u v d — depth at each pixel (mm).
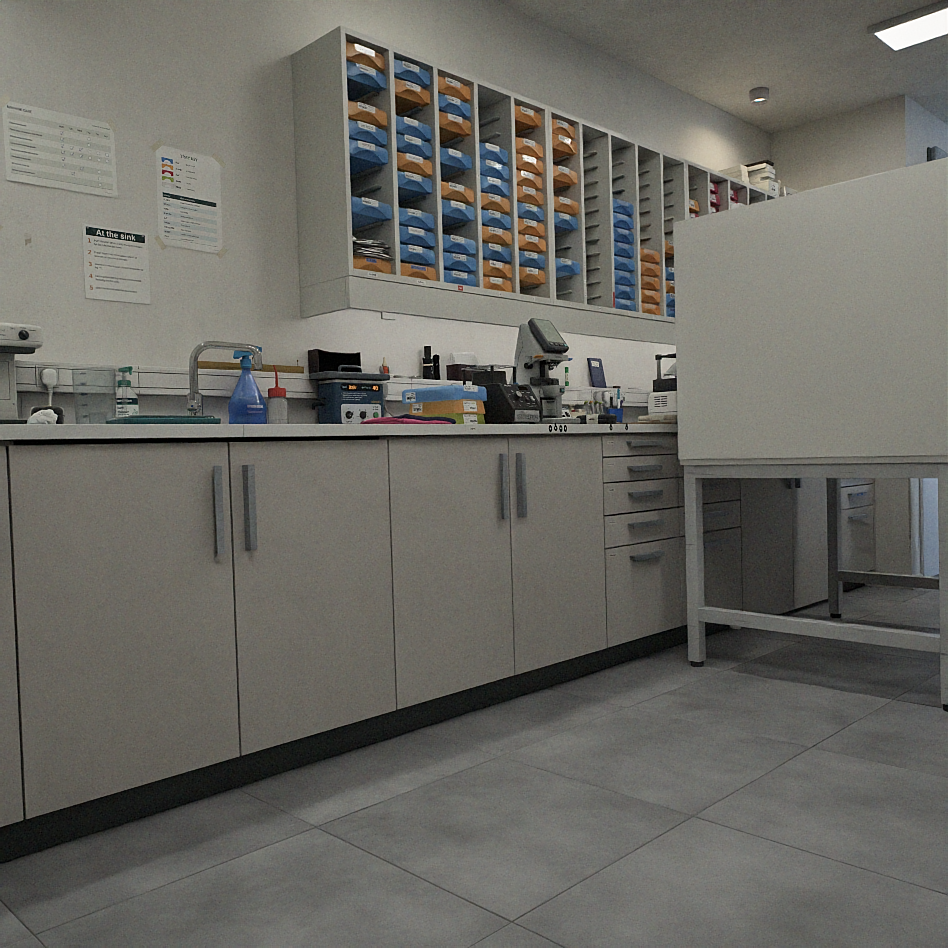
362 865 1811
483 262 3243
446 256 3108
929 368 2684
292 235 2976
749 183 4802
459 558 2714
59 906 1678
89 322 2503
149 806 2091
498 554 2836
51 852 1912
